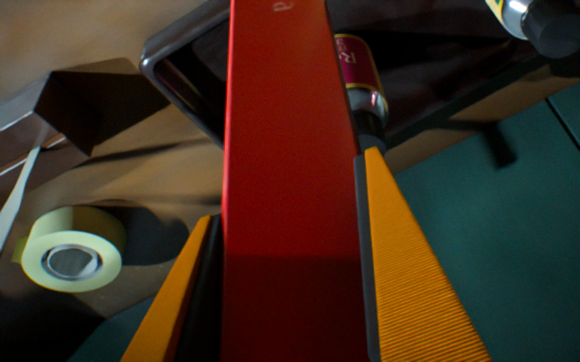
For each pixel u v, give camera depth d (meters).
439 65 0.327
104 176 0.345
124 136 0.332
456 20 0.313
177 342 0.067
